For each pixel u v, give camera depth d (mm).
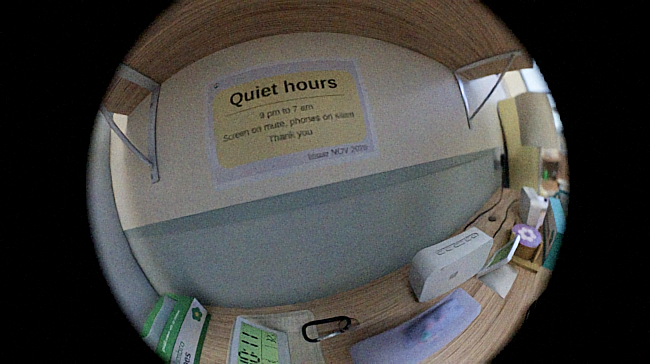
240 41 105
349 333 122
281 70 133
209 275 147
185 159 122
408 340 54
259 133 141
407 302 146
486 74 140
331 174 167
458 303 64
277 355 78
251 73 125
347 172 171
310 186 164
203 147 127
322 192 165
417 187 199
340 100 154
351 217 180
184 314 76
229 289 158
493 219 211
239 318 98
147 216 107
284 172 154
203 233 139
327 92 150
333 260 185
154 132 95
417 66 171
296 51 131
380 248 201
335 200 172
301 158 156
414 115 182
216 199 141
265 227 158
